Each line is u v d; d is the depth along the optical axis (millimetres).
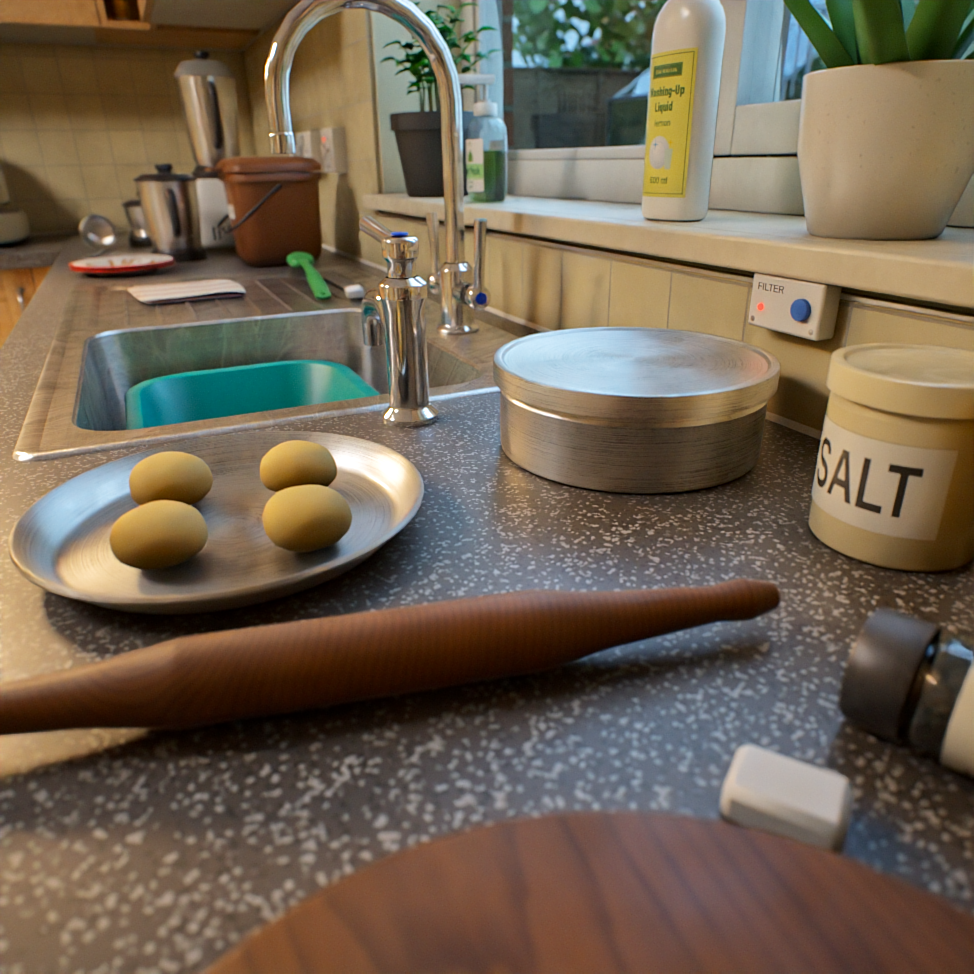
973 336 442
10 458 546
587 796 249
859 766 259
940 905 173
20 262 1863
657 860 185
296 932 169
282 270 1453
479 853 188
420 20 766
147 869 225
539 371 499
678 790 251
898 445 357
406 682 283
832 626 336
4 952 202
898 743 269
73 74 2253
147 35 2130
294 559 399
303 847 232
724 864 184
